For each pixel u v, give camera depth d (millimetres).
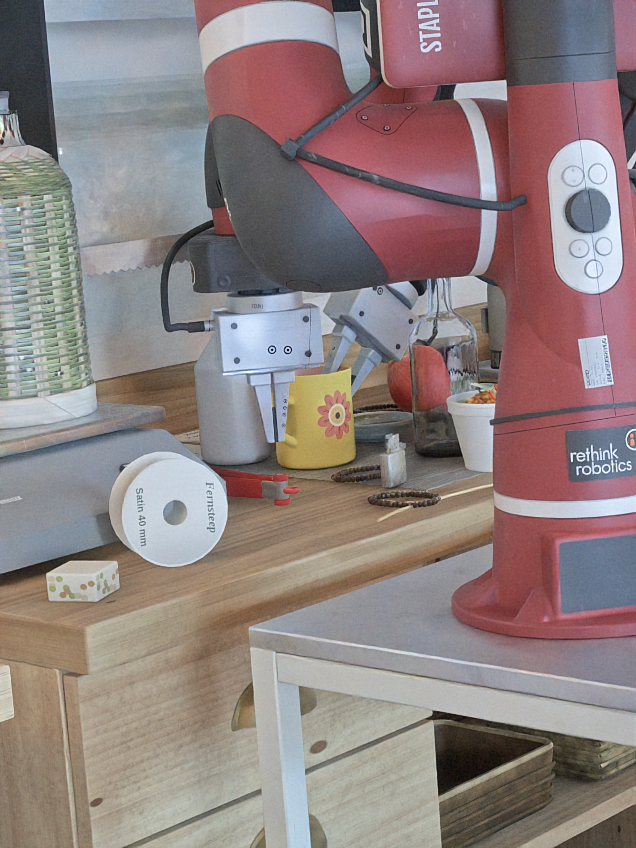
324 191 1532
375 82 1550
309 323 1962
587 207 1497
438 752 2339
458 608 1572
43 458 1891
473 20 1531
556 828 2182
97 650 1623
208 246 1925
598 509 1517
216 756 1763
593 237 1505
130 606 1669
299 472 2190
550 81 1497
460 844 2124
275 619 1617
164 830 1734
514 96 1520
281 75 1558
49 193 1944
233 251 1928
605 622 1499
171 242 2271
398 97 1902
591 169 1502
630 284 1523
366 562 1856
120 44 2249
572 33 1491
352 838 1900
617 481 1516
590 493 1515
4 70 2149
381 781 1927
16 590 1754
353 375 2260
